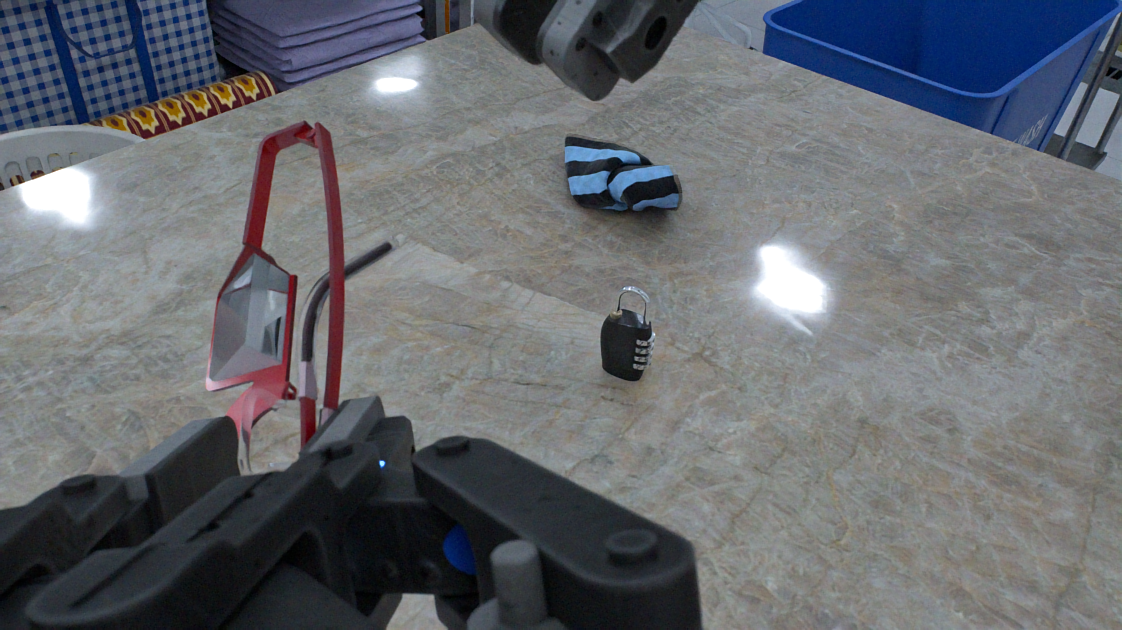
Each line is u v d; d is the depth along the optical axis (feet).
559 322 2.183
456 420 1.907
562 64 0.514
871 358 2.152
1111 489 1.873
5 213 2.390
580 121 3.014
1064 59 5.649
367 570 0.428
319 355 2.037
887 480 1.853
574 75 0.528
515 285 2.287
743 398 2.016
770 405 2.004
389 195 2.580
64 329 2.051
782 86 3.337
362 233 2.423
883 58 7.150
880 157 2.950
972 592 1.652
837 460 1.887
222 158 2.681
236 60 8.401
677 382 2.043
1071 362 2.189
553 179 2.708
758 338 2.184
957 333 2.249
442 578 0.415
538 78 3.256
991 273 2.466
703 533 1.718
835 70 5.294
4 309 2.091
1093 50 6.123
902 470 1.877
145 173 2.588
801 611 1.598
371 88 3.107
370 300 2.203
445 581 0.415
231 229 2.399
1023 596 1.653
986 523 1.781
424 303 2.207
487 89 3.159
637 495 1.780
